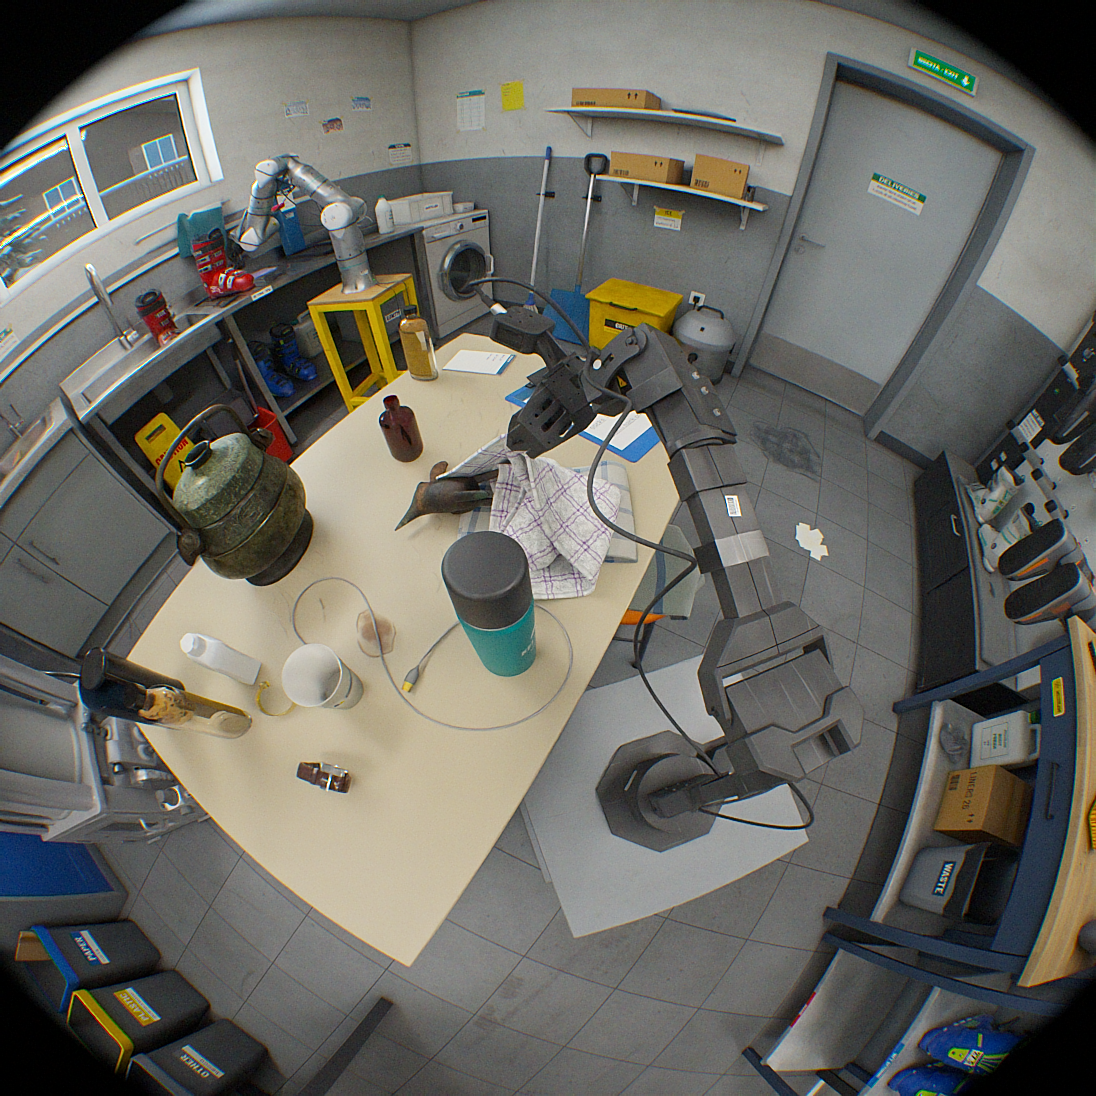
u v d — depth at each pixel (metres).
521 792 0.417
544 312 2.249
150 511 1.181
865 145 0.774
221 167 0.785
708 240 1.569
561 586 0.559
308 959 0.641
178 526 1.494
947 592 1.179
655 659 1.255
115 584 1.093
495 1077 0.437
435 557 0.585
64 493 0.762
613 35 0.641
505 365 0.864
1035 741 0.597
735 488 0.270
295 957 0.635
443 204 1.687
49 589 0.780
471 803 0.406
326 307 1.269
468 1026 0.570
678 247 1.684
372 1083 0.349
